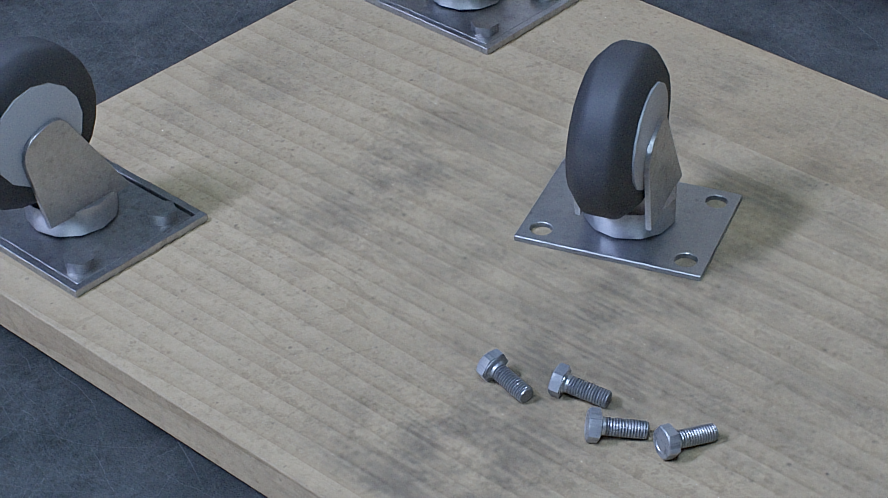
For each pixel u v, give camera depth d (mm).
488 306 915
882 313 907
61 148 924
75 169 936
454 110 1047
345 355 889
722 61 1082
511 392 860
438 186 992
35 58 902
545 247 951
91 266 936
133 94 1064
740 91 1058
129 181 996
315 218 972
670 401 861
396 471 829
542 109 1047
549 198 977
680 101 1051
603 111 875
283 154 1016
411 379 875
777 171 998
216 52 1097
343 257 946
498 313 911
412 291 925
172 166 1009
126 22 1171
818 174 996
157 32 1161
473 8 1121
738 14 1169
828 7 1174
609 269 936
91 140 1029
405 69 1080
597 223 951
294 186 994
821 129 1028
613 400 862
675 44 1097
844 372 875
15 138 904
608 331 900
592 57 1087
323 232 963
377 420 854
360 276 934
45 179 924
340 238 958
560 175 993
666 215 948
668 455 826
